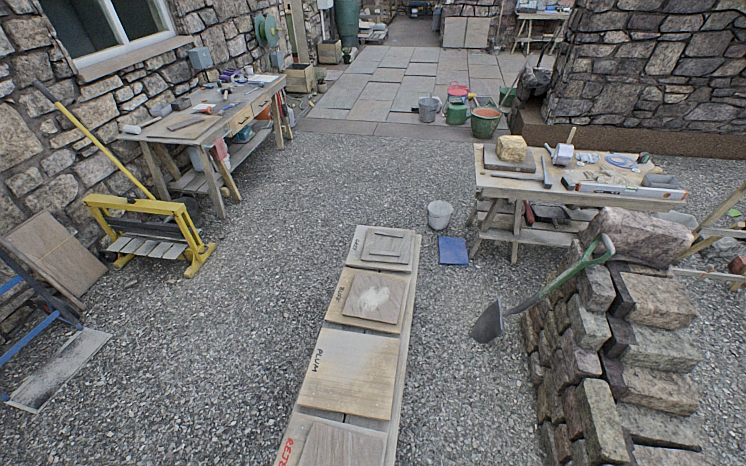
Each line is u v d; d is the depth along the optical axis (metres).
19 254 2.026
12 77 2.088
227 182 3.160
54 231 2.325
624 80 3.482
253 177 3.681
